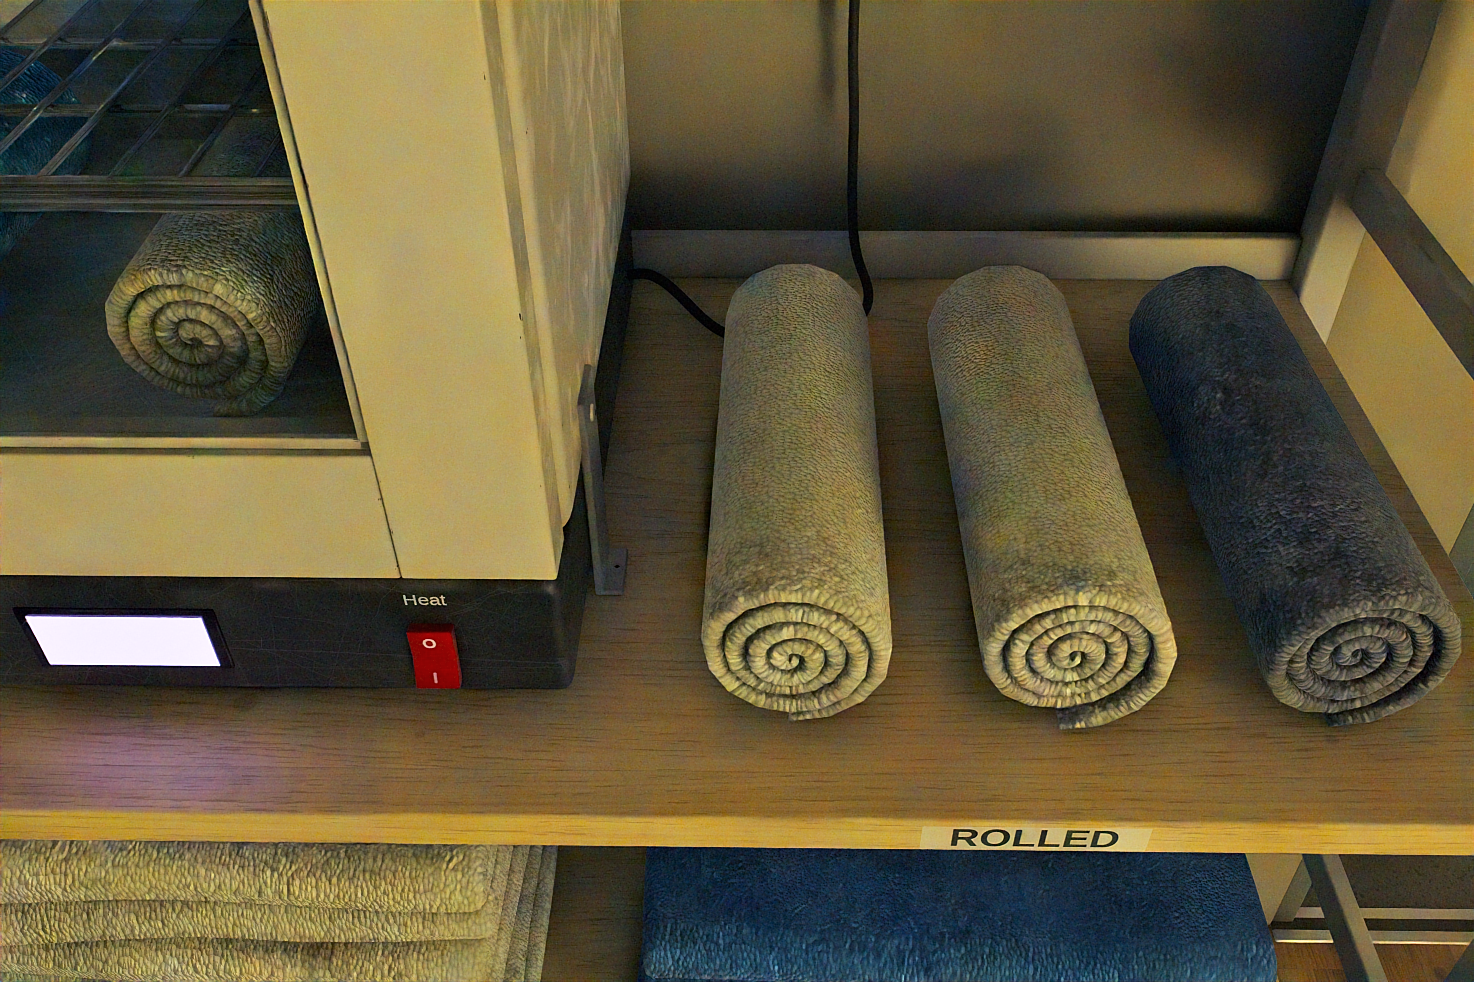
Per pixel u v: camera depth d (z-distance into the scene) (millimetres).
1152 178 794
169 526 479
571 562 530
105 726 544
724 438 590
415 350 425
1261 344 613
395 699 555
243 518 475
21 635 521
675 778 523
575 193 521
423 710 550
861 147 783
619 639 581
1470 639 578
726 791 518
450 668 520
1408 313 853
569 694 556
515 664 528
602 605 597
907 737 538
